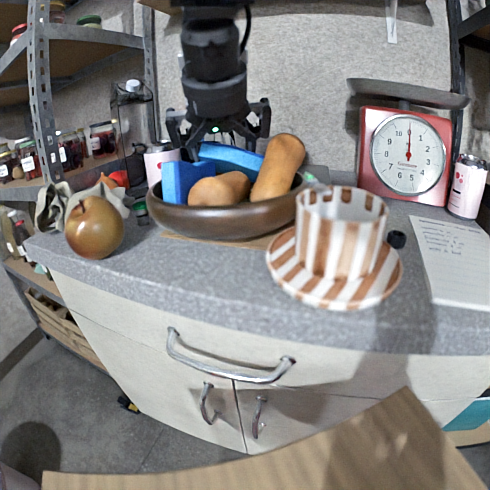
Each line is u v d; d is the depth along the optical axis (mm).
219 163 377
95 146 637
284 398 333
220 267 267
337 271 212
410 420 152
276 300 218
